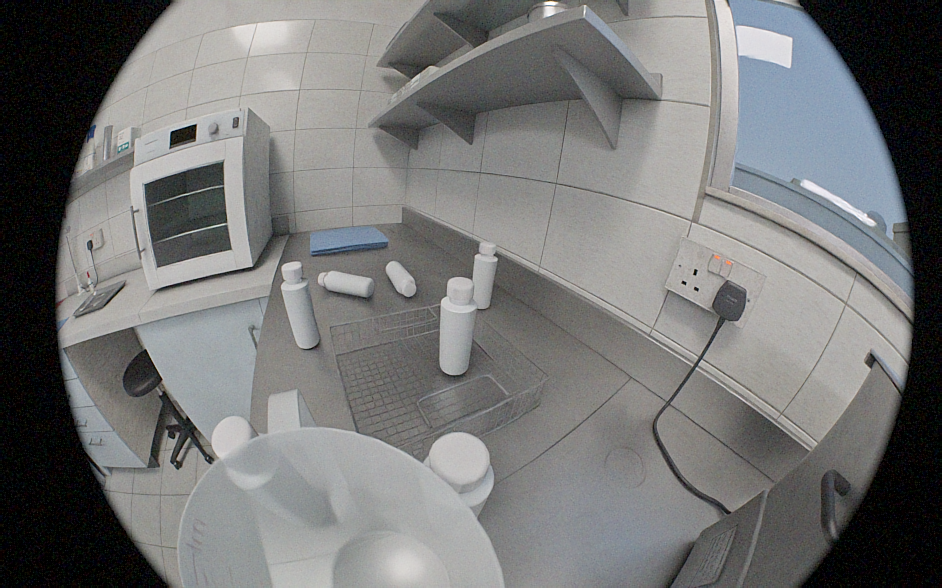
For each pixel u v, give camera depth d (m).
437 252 0.920
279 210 0.912
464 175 0.794
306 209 0.995
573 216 0.498
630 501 0.209
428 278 0.704
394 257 0.824
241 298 0.508
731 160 0.246
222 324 0.499
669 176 0.319
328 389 0.314
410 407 0.320
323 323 0.448
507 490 0.230
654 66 0.261
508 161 0.619
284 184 0.875
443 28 0.522
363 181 1.107
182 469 0.442
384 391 0.336
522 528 0.189
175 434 0.559
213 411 0.527
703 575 0.069
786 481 0.068
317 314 0.471
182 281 0.423
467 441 0.136
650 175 0.346
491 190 0.698
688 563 0.104
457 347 0.352
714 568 0.066
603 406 0.356
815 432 0.119
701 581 0.064
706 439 0.277
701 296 0.289
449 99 0.544
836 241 0.115
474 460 0.125
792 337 0.183
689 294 0.305
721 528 0.108
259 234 0.672
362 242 0.869
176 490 0.329
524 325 0.549
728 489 0.185
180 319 0.391
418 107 0.633
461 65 0.328
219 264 0.505
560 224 0.530
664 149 0.311
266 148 0.679
